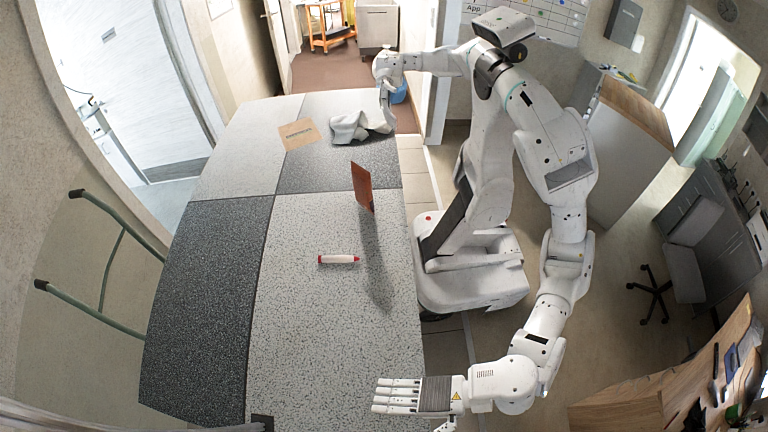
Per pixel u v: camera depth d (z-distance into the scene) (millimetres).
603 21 1460
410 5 2195
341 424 500
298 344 614
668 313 1259
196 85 1446
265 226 830
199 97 1526
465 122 2461
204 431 273
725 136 1557
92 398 403
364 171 710
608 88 1369
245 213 862
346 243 794
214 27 1408
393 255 770
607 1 1286
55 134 398
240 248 779
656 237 1689
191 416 462
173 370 531
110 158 1677
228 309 659
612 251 1634
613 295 1424
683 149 2252
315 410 517
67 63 1002
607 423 691
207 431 280
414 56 907
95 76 1042
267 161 1019
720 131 1634
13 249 212
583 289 479
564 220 502
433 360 1283
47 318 322
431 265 1151
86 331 504
